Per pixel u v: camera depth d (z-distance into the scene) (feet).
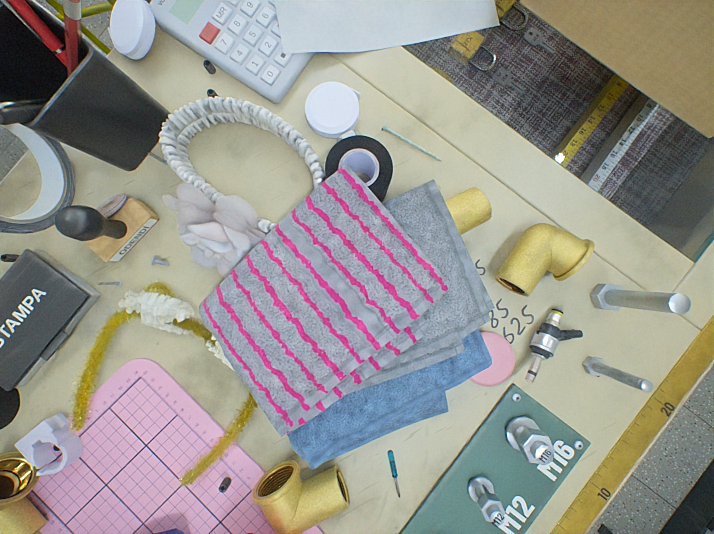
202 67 1.010
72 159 1.001
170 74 1.009
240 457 0.955
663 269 0.981
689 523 3.699
